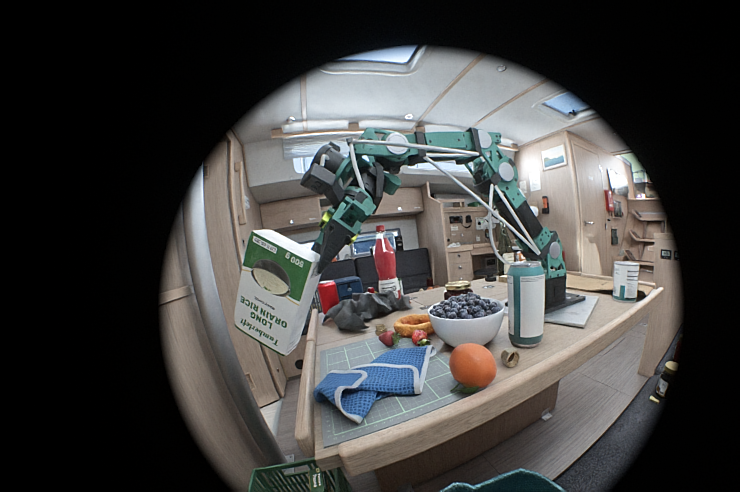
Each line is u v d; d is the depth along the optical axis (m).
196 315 0.664
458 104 1.386
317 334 0.614
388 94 1.184
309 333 0.560
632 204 2.355
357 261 2.346
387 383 0.315
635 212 2.241
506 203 0.446
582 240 2.031
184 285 0.602
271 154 1.444
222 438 0.612
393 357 0.391
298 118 1.223
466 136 0.397
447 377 0.341
